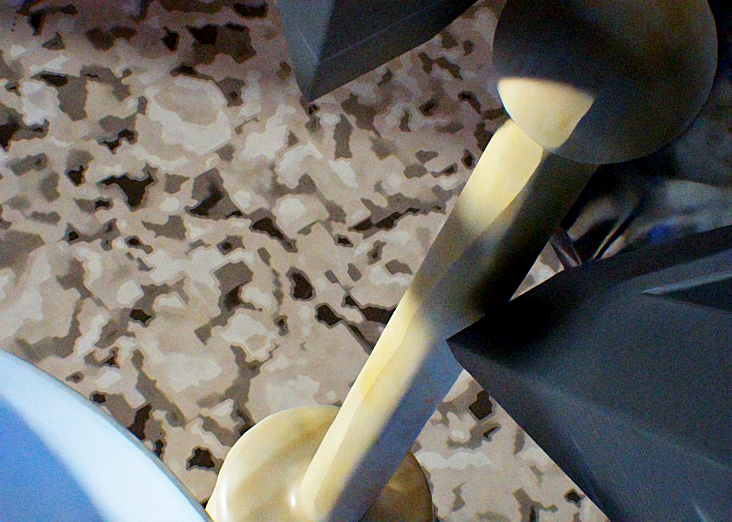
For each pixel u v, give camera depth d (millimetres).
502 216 116
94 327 205
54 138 213
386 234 217
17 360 144
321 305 211
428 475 205
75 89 216
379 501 175
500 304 128
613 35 99
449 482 205
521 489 207
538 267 219
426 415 146
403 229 217
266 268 212
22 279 205
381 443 151
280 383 206
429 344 134
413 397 142
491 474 207
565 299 121
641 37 99
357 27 111
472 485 206
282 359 207
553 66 100
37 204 209
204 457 201
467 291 125
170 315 207
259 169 217
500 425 209
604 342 106
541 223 117
